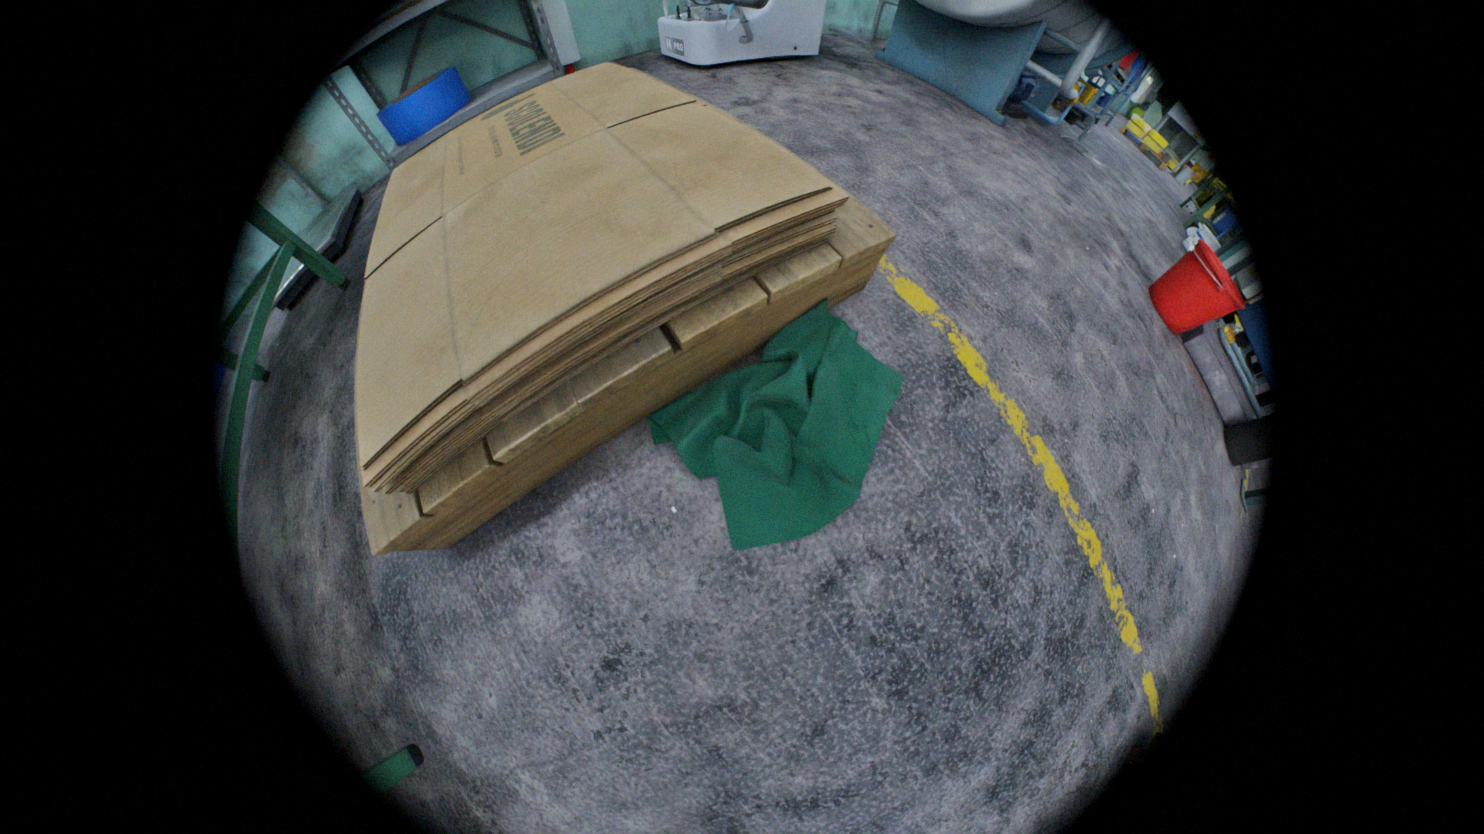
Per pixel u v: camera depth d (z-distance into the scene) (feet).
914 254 1.720
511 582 1.069
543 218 0.847
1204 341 1.481
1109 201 2.632
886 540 1.179
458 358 0.676
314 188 1.699
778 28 2.594
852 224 1.196
